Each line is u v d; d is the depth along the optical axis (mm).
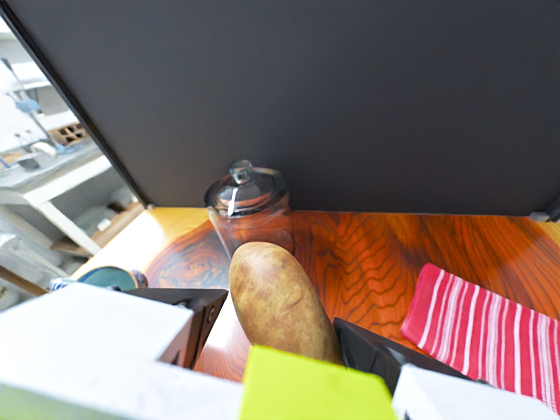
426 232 470
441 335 298
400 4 292
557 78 306
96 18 390
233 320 379
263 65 380
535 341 280
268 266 117
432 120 378
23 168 1297
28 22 423
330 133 435
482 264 389
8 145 1528
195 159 565
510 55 301
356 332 95
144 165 625
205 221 640
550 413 55
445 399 52
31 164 1339
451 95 347
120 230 1763
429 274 369
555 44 285
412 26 304
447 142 397
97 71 459
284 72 380
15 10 413
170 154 573
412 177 459
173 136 530
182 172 609
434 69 330
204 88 431
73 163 1402
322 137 445
